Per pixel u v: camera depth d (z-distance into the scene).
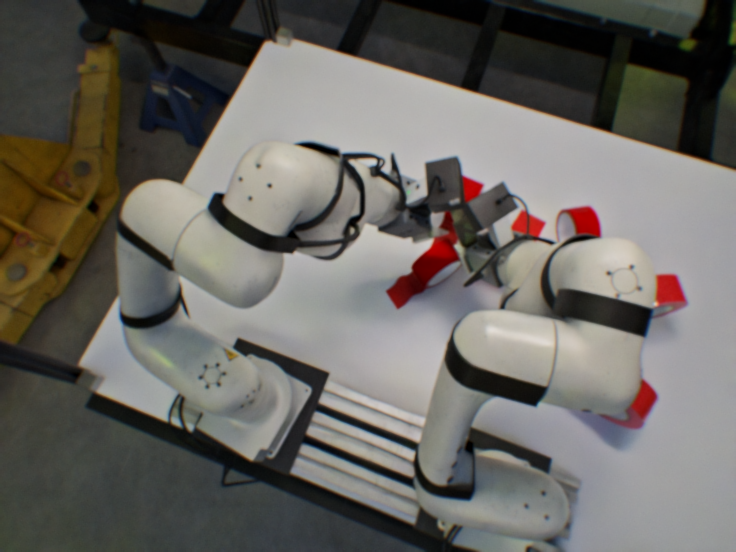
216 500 1.524
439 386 0.500
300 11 2.193
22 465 1.560
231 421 0.776
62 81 2.068
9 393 1.636
